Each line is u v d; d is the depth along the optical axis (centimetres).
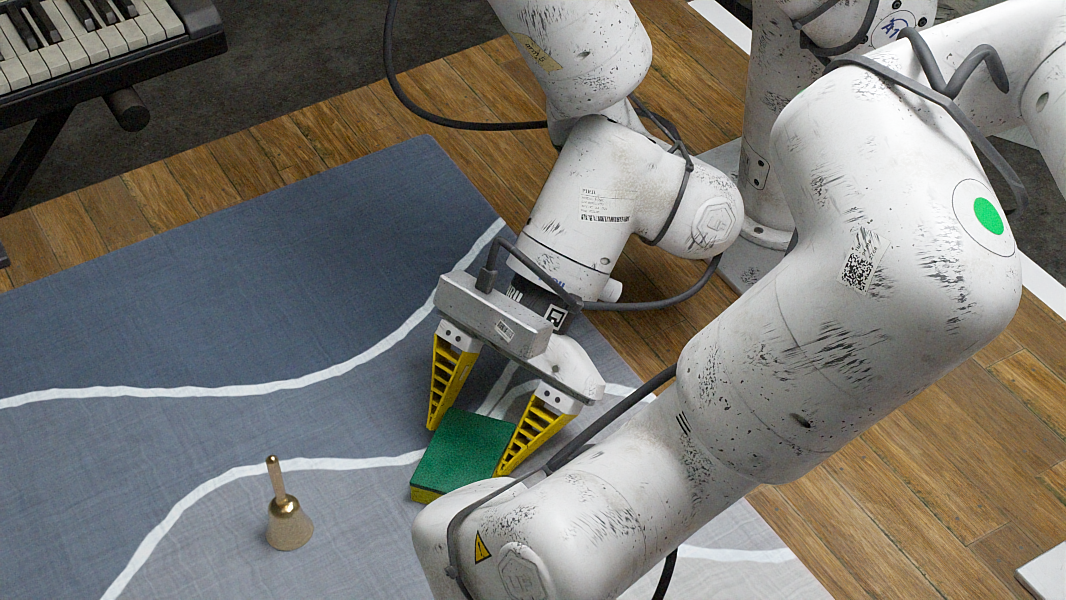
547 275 102.8
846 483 110.6
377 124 142.9
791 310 62.6
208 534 108.7
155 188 137.0
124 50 169.7
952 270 58.3
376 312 124.6
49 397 118.7
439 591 82.0
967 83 64.2
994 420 114.6
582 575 73.4
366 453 113.6
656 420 81.8
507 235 130.9
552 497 75.7
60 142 283.7
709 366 66.5
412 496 109.9
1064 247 255.5
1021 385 117.0
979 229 59.2
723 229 110.1
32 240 132.4
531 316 103.3
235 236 131.7
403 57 300.4
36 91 166.4
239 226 132.7
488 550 77.0
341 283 127.2
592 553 73.9
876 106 62.1
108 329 124.0
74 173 276.9
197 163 139.5
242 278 127.9
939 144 61.2
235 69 299.0
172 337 123.1
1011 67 64.0
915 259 58.5
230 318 124.5
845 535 107.3
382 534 108.3
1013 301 59.8
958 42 63.2
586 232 105.9
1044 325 121.6
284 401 117.7
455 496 83.8
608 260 108.0
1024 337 120.7
